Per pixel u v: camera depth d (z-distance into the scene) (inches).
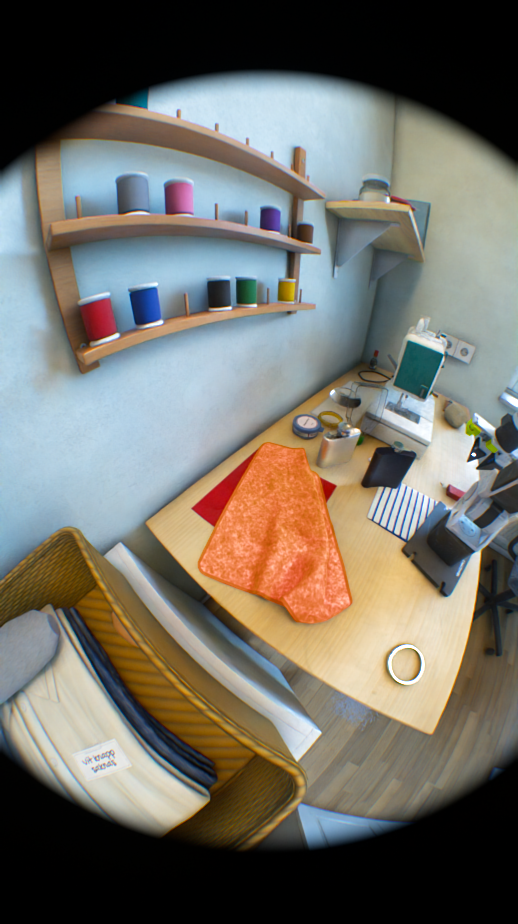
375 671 7.83
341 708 20.59
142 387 10.59
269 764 3.76
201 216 7.01
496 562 32.12
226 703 5.30
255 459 19.15
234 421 18.77
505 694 12.96
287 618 10.43
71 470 9.02
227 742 5.20
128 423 10.91
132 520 14.18
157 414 12.28
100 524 11.87
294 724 6.13
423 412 21.50
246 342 15.08
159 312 7.42
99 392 8.71
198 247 8.18
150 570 15.75
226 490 16.82
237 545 13.55
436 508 15.00
